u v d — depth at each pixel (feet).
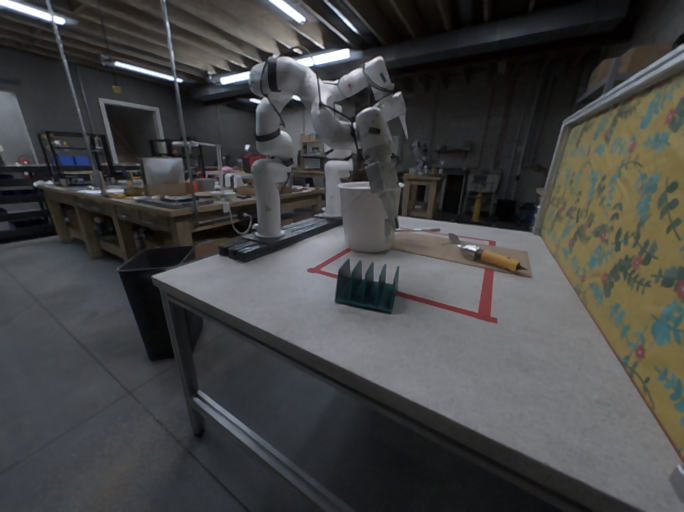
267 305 2.136
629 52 6.010
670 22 6.928
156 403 3.806
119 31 10.694
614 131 2.352
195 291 2.344
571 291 2.455
